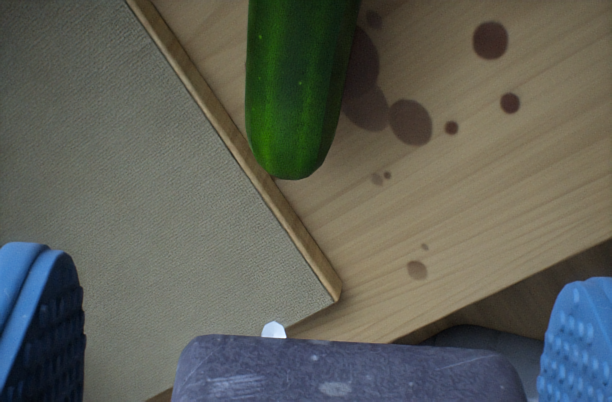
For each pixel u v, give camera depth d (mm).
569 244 397
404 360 77
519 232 398
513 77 360
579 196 383
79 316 159
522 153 377
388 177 396
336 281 428
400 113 379
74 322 154
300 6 311
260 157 355
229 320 444
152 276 438
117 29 369
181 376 75
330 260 428
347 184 403
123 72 380
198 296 439
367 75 371
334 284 425
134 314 455
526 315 562
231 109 395
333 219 415
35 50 383
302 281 421
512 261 408
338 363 77
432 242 411
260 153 353
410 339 592
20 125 406
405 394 74
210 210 409
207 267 428
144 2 369
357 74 372
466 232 404
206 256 425
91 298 455
